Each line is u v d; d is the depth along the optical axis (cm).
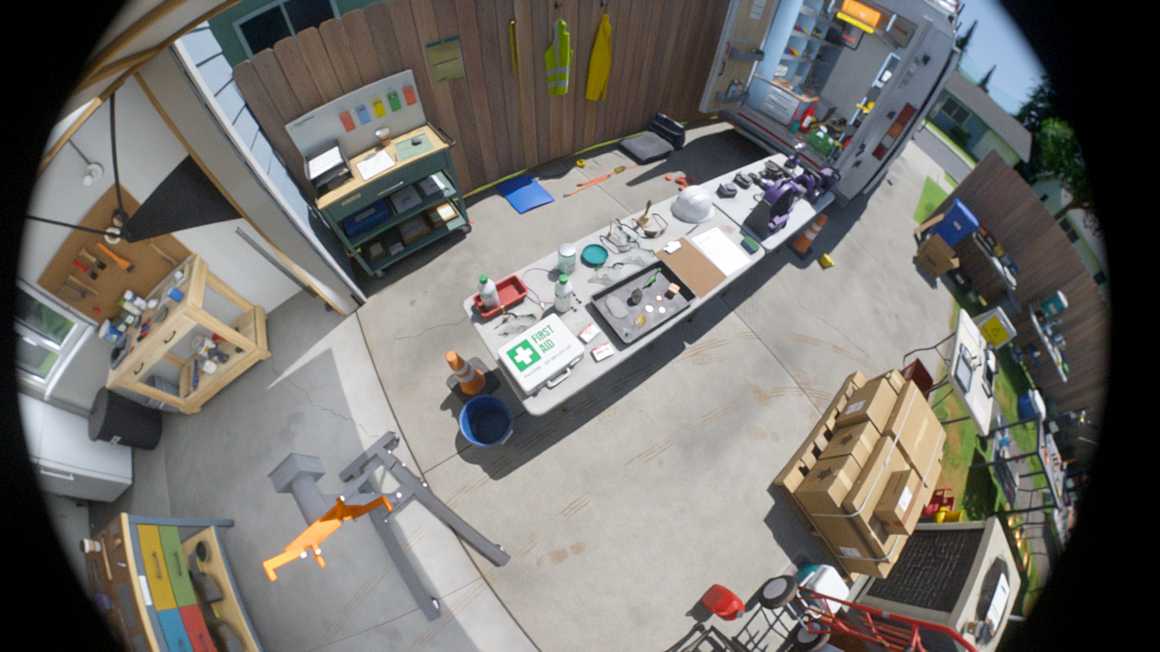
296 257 149.7
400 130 179.9
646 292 133.5
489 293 116.1
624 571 139.6
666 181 286.7
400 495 143.1
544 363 110.4
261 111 110.4
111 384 84.0
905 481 96.1
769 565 134.7
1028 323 166.9
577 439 175.0
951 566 66.4
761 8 170.5
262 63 90.5
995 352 115.9
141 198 80.2
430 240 225.8
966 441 153.1
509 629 122.7
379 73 141.6
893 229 287.2
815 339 206.2
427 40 141.0
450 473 163.9
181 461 142.5
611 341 122.9
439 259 235.5
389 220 196.2
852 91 289.8
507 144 249.1
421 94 170.6
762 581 130.4
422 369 193.2
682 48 243.2
